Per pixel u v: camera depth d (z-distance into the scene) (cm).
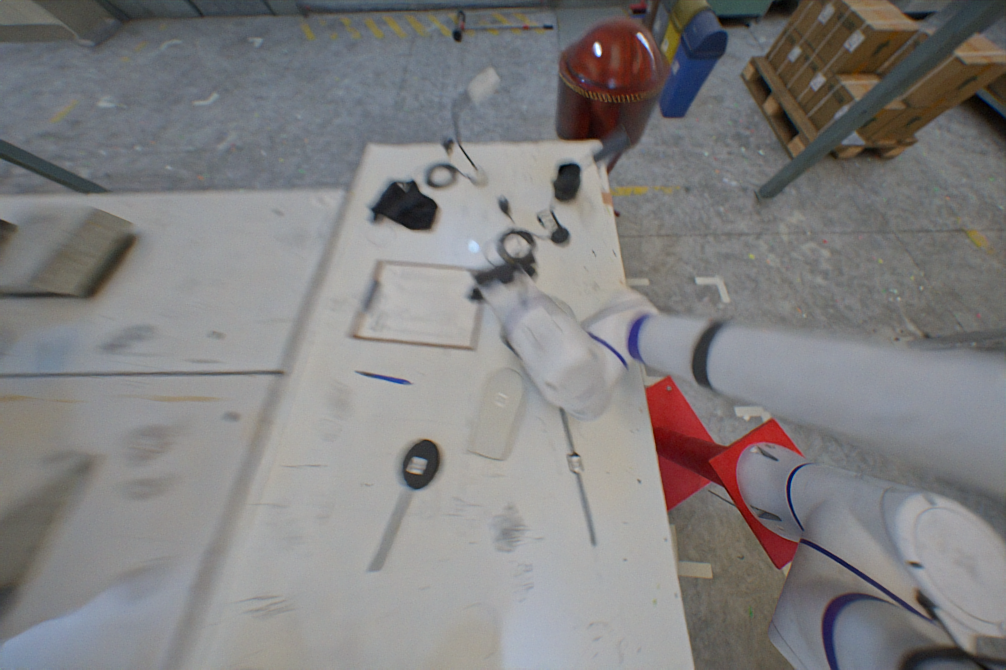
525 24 275.5
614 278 64.1
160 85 239.7
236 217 72.6
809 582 39.2
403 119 213.2
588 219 71.7
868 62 161.6
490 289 45.2
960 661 24.8
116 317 60.8
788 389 21.5
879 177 178.3
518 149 83.8
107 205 75.3
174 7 287.9
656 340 33.5
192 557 42.9
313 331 59.8
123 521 45.0
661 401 121.6
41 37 276.1
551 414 51.8
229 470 47.8
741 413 120.1
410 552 43.6
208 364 55.9
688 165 186.1
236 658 38.9
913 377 16.5
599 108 86.1
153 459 48.8
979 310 138.4
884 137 170.7
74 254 59.3
